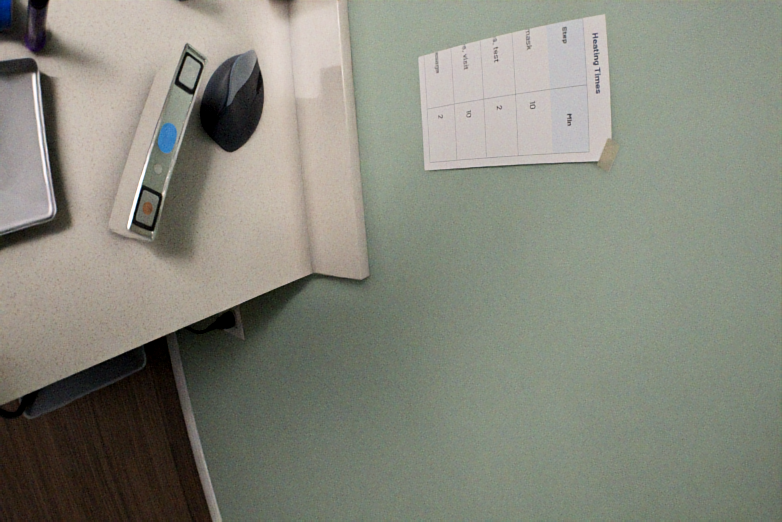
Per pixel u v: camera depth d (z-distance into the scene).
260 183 0.467
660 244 0.276
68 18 0.271
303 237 0.529
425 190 0.421
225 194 0.427
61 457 0.872
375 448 0.561
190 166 0.389
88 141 0.300
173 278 0.379
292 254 0.514
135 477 1.062
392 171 0.446
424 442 0.492
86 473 0.931
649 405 0.300
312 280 0.583
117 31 0.311
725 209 0.238
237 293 0.446
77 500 0.899
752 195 0.222
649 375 0.297
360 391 0.557
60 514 0.851
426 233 0.431
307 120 0.494
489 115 0.355
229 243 0.434
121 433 1.032
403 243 0.455
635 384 0.306
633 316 0.300
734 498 0.251
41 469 0.819
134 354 0.838
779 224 0.210
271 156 0.478
